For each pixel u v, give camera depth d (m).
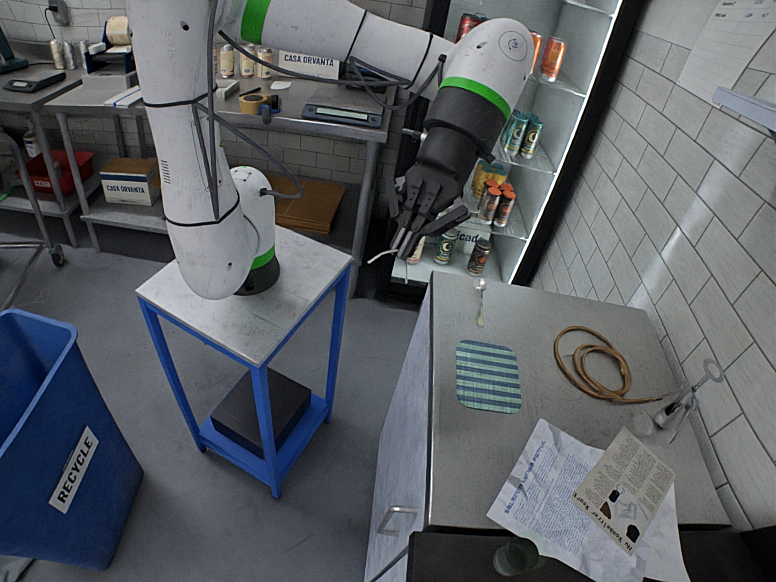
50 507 0.746
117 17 1.585
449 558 0.499
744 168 0.686
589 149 1.463
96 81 1.573
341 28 0.557
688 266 0.853
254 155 2.432
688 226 0.866
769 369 0.577
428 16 1.284
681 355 0.830
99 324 1.744
